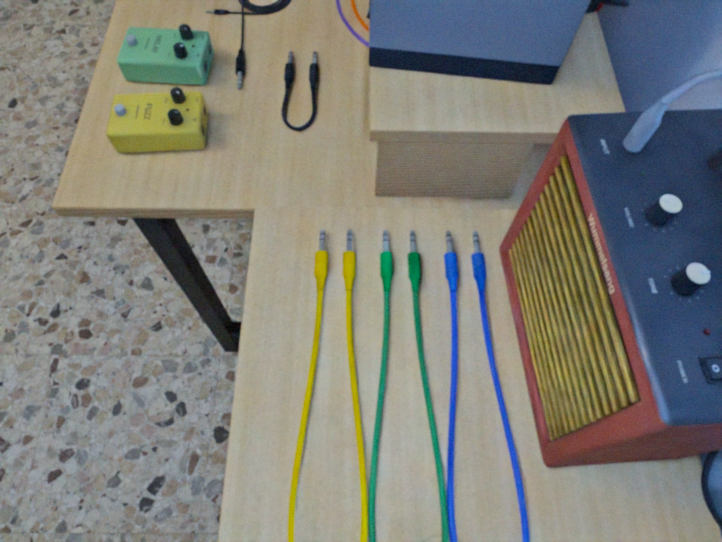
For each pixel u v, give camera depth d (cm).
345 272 55.7
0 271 142.5
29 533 114.5
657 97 60.2
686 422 29.4
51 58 178.4
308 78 75.3
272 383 51.6
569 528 46.2
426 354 53.1
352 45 78.4
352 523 46.1
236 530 45.8
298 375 51.9
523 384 51.9
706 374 30.2
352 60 77.0
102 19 187.3
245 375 51.9
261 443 49.0
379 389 50.9
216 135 70.4
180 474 120.3
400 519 46.3
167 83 74.4
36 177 156.5
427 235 59.3
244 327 54.1
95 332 135.2
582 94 56.4
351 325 53.8
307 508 46.6
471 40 52.9
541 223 45.6
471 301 55.8
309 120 71.0
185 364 131.8
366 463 48.4
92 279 141.9
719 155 36.1
